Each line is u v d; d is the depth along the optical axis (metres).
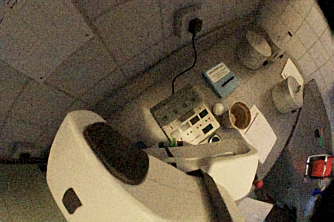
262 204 0.260
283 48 0.266
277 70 0.360
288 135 0.266
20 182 0.204
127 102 0.449
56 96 0.235
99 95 0.345
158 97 0.437
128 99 0.434
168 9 0.216
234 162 0.069
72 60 0.196
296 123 0.264
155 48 0.318
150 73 0.376
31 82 0.159
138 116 0.430
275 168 0.377
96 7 0.139
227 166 0.070
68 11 0.114
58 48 0.153
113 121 0.441
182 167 0.085
